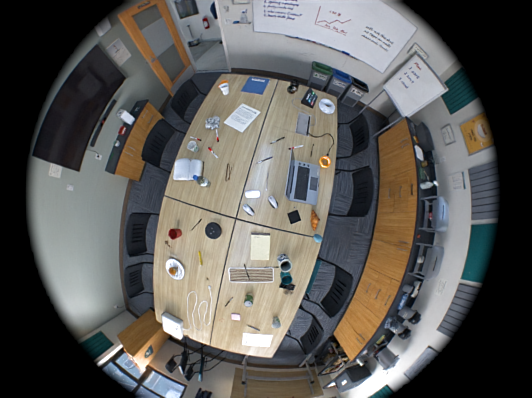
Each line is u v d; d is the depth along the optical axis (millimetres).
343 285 870
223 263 927
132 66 788
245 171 1016
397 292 771
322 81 1675
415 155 964
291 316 866
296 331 1466
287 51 1425
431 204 840
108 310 794
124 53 499
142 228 1014
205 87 1987
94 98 490
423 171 911
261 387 633
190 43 2220
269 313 871
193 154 1031
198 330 819
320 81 1691
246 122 1070
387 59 775
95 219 998
